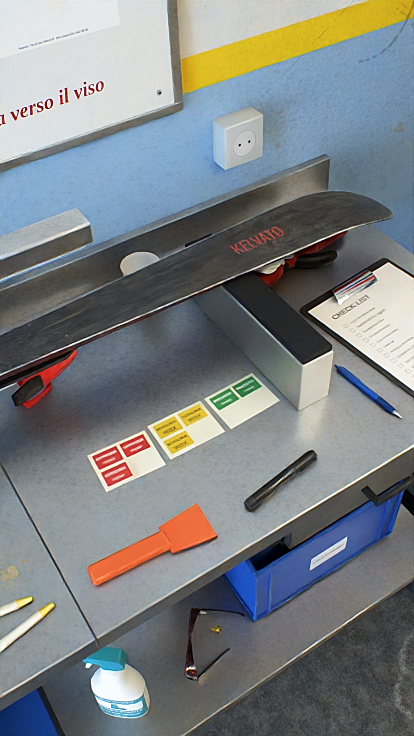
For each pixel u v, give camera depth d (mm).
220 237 1247
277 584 1549
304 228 1256
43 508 1038
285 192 1481
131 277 1185
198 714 1482
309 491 1044
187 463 1084
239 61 1248
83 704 1502
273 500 1036
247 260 1202
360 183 1630
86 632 914
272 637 1585
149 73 1148
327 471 1066
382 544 1728
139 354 1240
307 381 1101
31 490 1060
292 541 1140
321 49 1330
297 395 1122
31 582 962
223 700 1499
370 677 1740
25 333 1107
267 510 1025
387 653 1777
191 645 1533
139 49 1113
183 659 1559
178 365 1219
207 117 1284
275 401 1158
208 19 1165
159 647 1578
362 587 1657
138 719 1479
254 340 1172
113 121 1166
